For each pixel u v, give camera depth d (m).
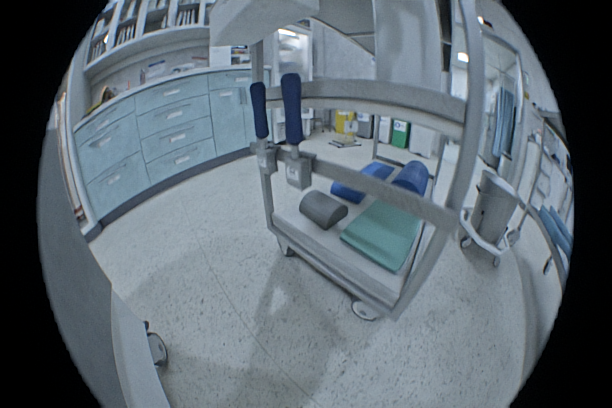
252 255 0.653
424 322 0.385
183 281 0.519
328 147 1.956
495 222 0.433
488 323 0.270
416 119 0.171
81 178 0.398
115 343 0.090
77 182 0.345
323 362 0.343
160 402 0.095
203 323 0.405
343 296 0.507
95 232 0.599
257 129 0.308
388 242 0.427
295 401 0.258
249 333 0.404
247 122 1.569
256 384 0.287
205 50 1.273
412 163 0.793
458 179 0.147
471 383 0.145
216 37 0.178
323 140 2.274
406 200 0.191
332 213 0.493
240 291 0.518
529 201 0.324
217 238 0.726
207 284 0.526
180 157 1.182
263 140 0.327
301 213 0.578
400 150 2.048
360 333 0.401
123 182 0.802
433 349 0.304
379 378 0.286
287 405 0.248
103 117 0.462
